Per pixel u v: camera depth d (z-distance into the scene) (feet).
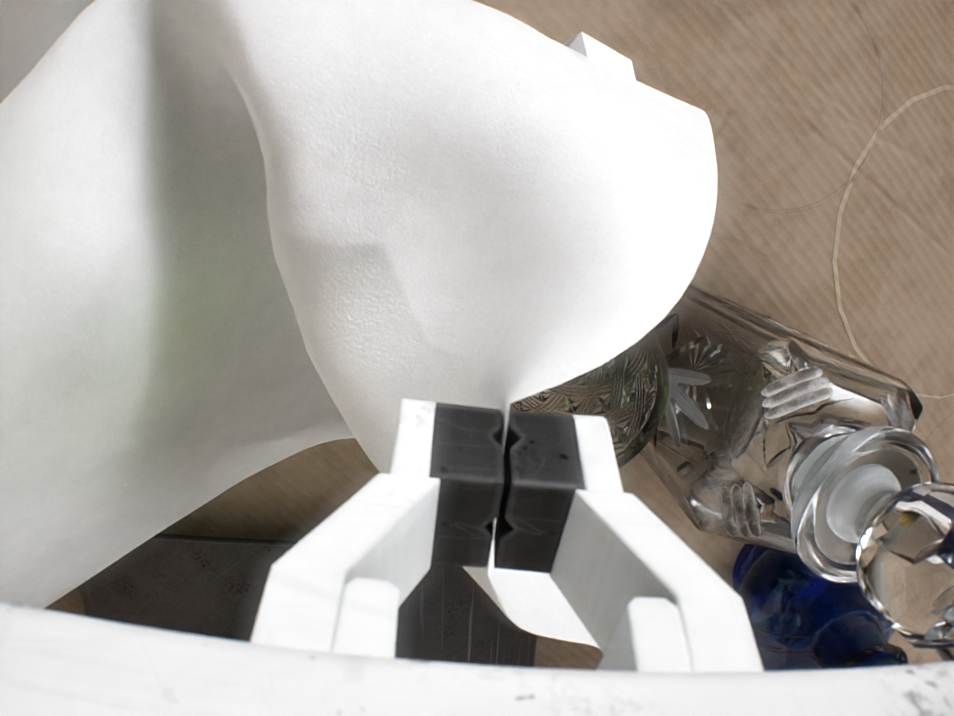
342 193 0.378
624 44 1.096
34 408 0.429
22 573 0.617
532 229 0.364
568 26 1.083
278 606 0.215
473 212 0.380
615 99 0.409
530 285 0.362
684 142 0.488
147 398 0.525
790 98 1.138
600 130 0.370
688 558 0.250
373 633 0.211
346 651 0.205
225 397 0.630
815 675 0.186
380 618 0.216
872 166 1.182
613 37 1.092
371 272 0.401
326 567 0.230
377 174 0.377
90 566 0.745
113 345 0.449
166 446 0.615
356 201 0.382
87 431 0.489
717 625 0.224
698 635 0.220
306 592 0.221
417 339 0.401
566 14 1.077
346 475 1.320
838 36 1.115
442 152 0.372
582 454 0.298
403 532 0.264
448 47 0.364
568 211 0.355
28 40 0.839
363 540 0.243
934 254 1.238
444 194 0.381
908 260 1.236
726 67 1.117
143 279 0.443
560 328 0.333
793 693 0.179
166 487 0.695
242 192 0.480
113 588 1.297
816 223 1.202
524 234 0.367
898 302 1.258
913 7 1.111
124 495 0.634
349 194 0.379
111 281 0.418
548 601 0.511
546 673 0.183
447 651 1.357
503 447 0.309
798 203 1.190
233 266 0.517
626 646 0.223
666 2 1.081
